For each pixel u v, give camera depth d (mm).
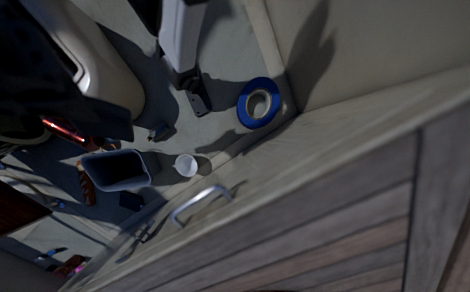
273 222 139
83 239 737
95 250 785
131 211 638
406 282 203
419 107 105
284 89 403
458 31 132
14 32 109
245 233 147
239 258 171
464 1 122
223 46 355
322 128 225
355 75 232
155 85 396
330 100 302
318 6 226
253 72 382
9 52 105
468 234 150
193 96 402
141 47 355
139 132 461
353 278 196
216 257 169
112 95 299
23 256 814
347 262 175
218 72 381
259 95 409
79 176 519
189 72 287
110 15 327
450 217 136
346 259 174
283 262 175
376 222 140
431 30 145
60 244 757
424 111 99
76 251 790
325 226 142
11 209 450
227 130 459
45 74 118
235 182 270
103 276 243
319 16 232
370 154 104
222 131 460
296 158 160
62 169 529
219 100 415
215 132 462
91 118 193
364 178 113
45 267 875
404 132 101
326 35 238
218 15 327
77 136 395
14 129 365
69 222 672
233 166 391
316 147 152
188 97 403
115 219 663
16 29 110
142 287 207
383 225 142
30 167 524
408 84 173
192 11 182
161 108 425
